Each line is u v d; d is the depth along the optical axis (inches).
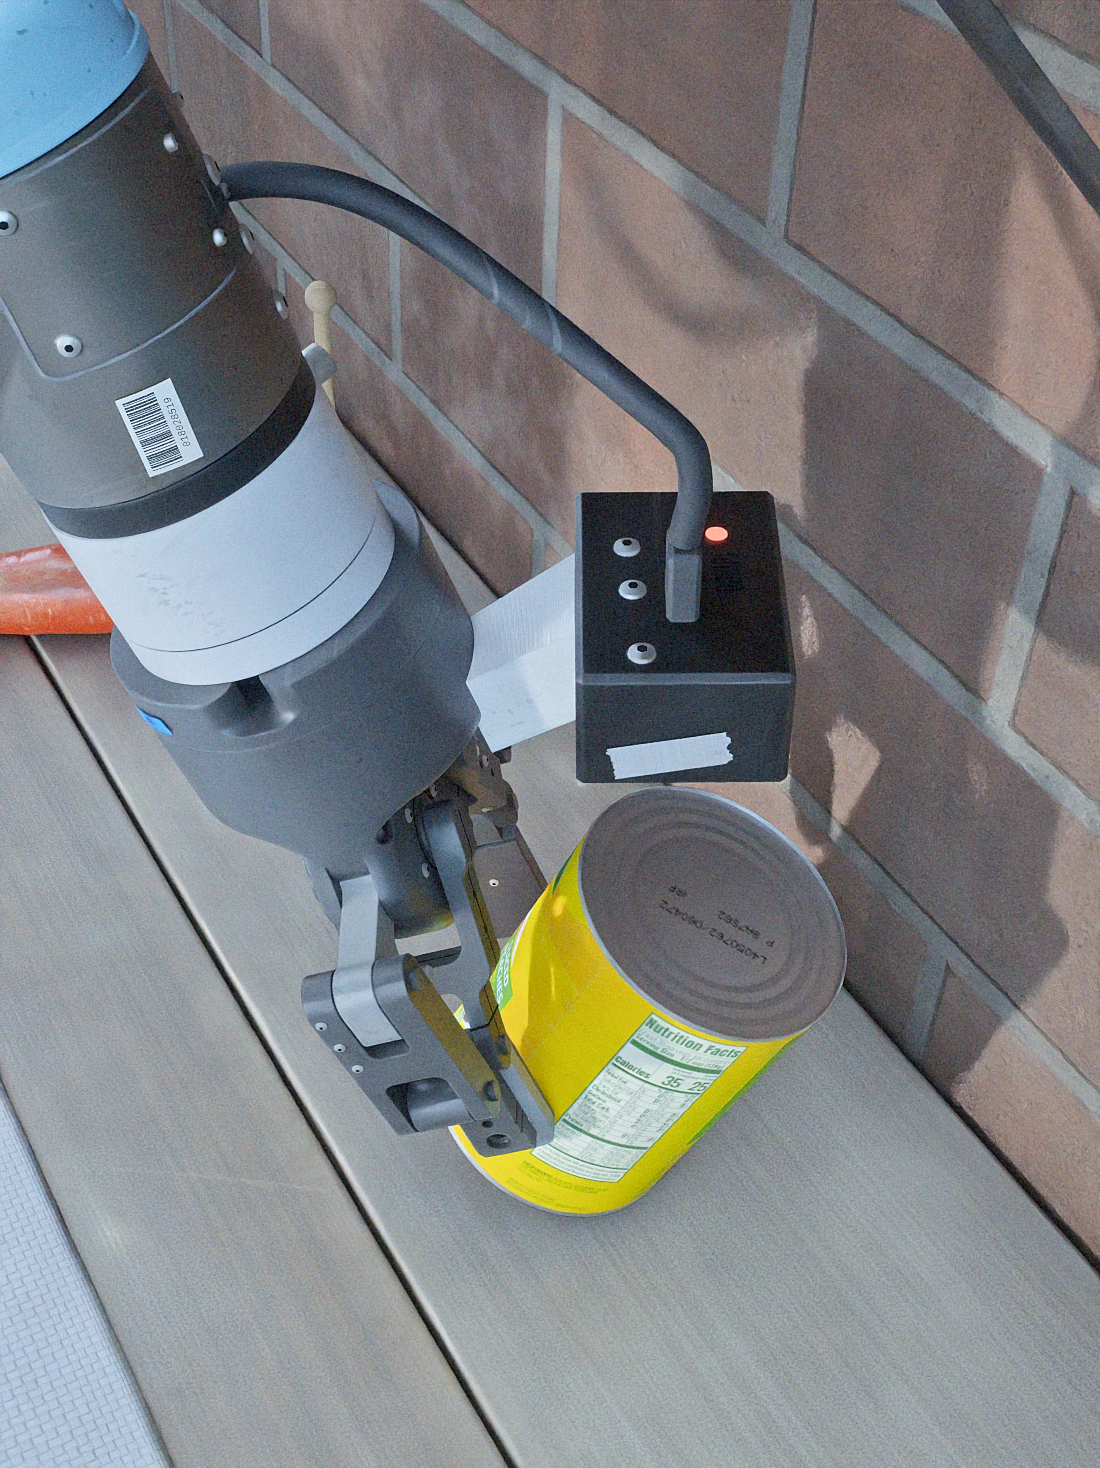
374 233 30.14
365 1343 20.17
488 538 29.97
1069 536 17.97
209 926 24.55
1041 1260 21.24
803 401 21.14
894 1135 22.45
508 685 16.53
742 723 15.70
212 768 16.08
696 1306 20.65
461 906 17.62
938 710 20.73
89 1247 20.92
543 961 18.97
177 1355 19.98
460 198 27.06
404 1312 20.46
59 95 12.48
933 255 18.42
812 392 20.93
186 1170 21.72
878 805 22.40
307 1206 21.42
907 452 19.77
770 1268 21.04
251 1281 20.68
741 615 15.92
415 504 32.22
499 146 25.54
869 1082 23.03
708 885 19.10
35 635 28.88
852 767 22.64
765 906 19.24
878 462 20.27
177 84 36.13
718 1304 20.67
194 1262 20.83
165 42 35.98
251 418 14.29
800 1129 22.47
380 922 16.64
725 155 20.97
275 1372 19.88
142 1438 19.22
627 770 16.06
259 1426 19.42
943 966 22.26
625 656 15.56
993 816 20.45
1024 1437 19.64
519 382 27.25
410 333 30.13
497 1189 21.68
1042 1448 19.56
